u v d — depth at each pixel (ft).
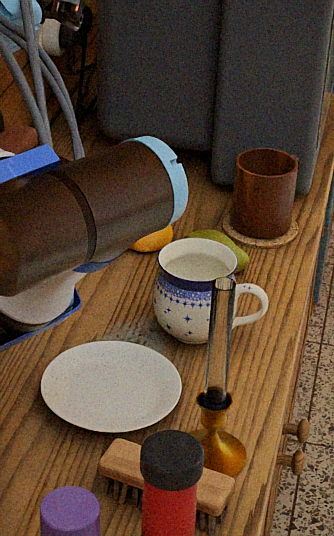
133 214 2.677
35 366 3.957
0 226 2.471
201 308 3.922
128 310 4.268
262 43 4.623
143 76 4.976
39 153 2.636
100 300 4.318
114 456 3.377
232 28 4.617
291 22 4.545
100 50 4.981
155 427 3.706
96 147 5.413
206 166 5.287
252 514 3.387
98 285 4.404
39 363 3.973
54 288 3.081
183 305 3.926
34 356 4.006
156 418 3.658
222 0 4.609
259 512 3.395
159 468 2.709
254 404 3.824
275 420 3.757
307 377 6.907
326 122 5.743
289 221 4.721
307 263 4.596
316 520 5.888
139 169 2.700
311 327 7.355
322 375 6.929
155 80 4.973
